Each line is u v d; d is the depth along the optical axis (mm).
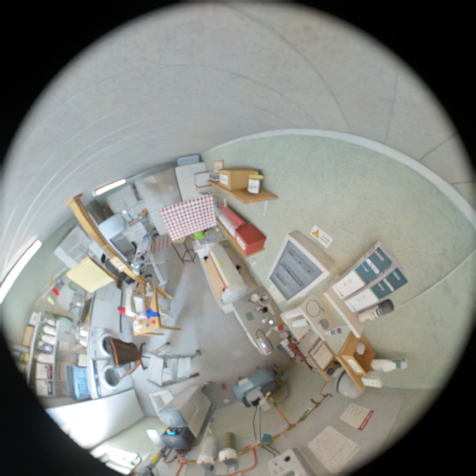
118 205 1822
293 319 674
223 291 1191
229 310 1566
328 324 360
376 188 121
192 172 1527
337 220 314
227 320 1622
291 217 551
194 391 556
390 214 102
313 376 483
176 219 814
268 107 141
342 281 271
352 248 279
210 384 727
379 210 138
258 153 530
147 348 1002
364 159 112
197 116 190
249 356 1169
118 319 1092
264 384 582
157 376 432
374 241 182
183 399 361
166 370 816
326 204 335
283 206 572
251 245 779
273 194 583
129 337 1014
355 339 205
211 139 578
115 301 1248
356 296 214
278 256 644
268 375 721
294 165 381
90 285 366
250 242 769
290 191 481
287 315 666
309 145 260
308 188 381
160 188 2252
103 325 650
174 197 2674
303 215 472
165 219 754
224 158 918
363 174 143
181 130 285
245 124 303
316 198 368
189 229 954
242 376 917
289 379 668
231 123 293
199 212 893
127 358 483
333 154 201
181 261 2516
